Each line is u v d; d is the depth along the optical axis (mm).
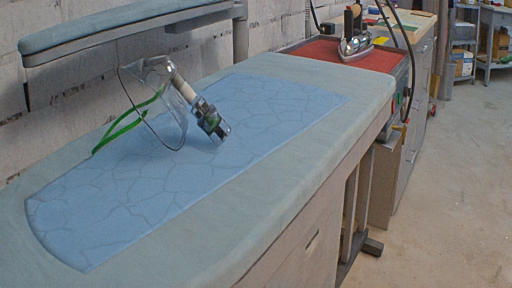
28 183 489
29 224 403
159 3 735
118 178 498
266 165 517
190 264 355
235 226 405
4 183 665
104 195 462
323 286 996
